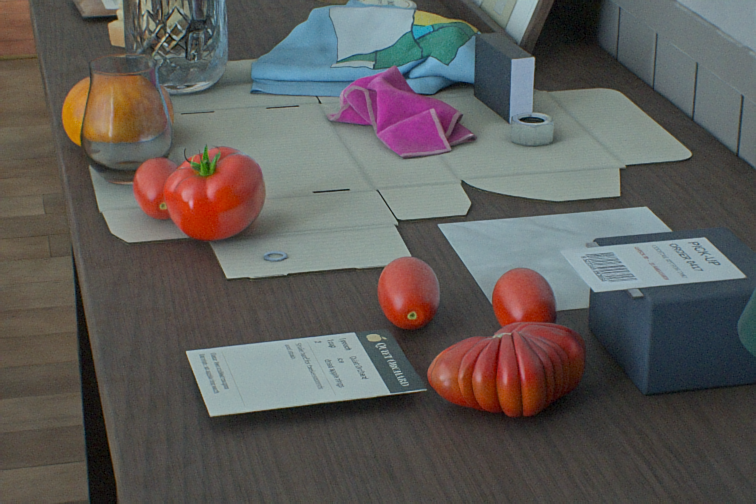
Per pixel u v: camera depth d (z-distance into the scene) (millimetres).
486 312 1369
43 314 3408
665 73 1887
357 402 1229
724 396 1239
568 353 1216
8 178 4107
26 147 4308
